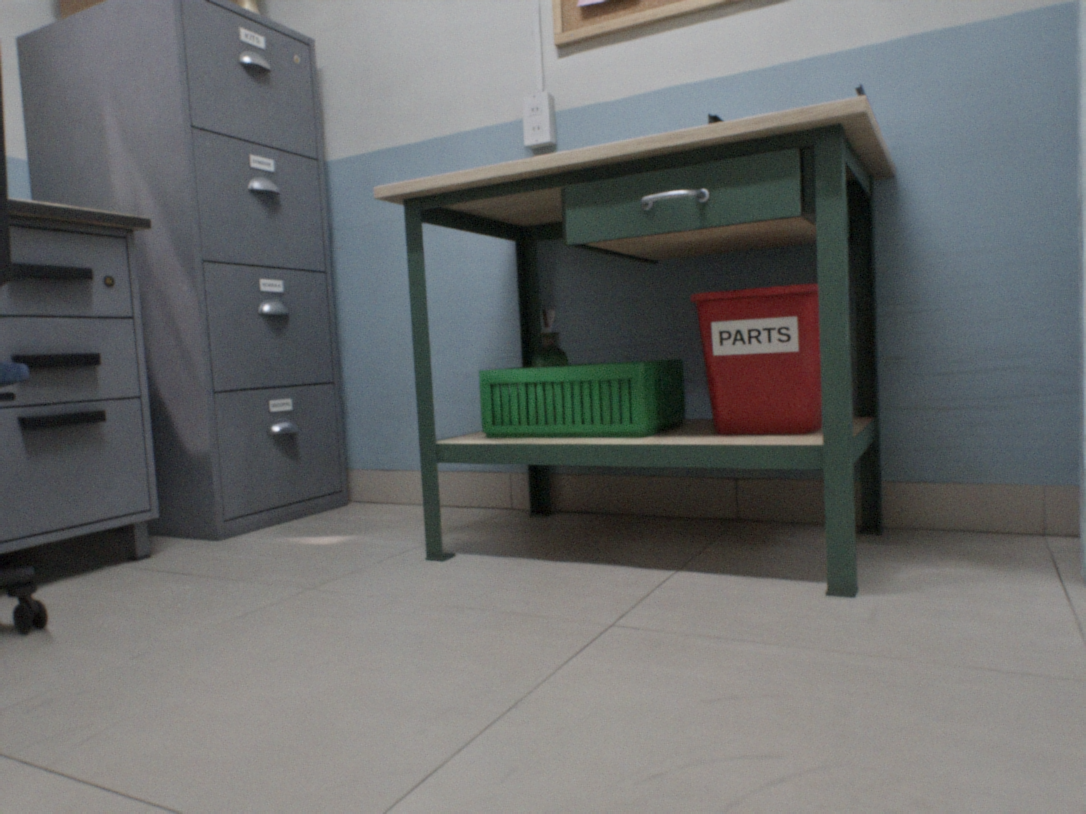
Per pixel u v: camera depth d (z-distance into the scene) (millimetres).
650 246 1535
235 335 1977
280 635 1218
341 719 916
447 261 2155
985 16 1536
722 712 882
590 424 1537
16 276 1522
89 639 1248
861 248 1640
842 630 1111
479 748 830
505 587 1407
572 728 864
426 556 1663
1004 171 1544
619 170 1371
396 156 2203
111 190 1992
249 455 2009
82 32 1991
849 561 1247
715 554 1553
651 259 1757
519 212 1792
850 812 683
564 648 1100
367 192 2260
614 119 1901
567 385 1550
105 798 772
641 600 1295
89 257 1650
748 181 1257
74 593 1523
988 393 1589
